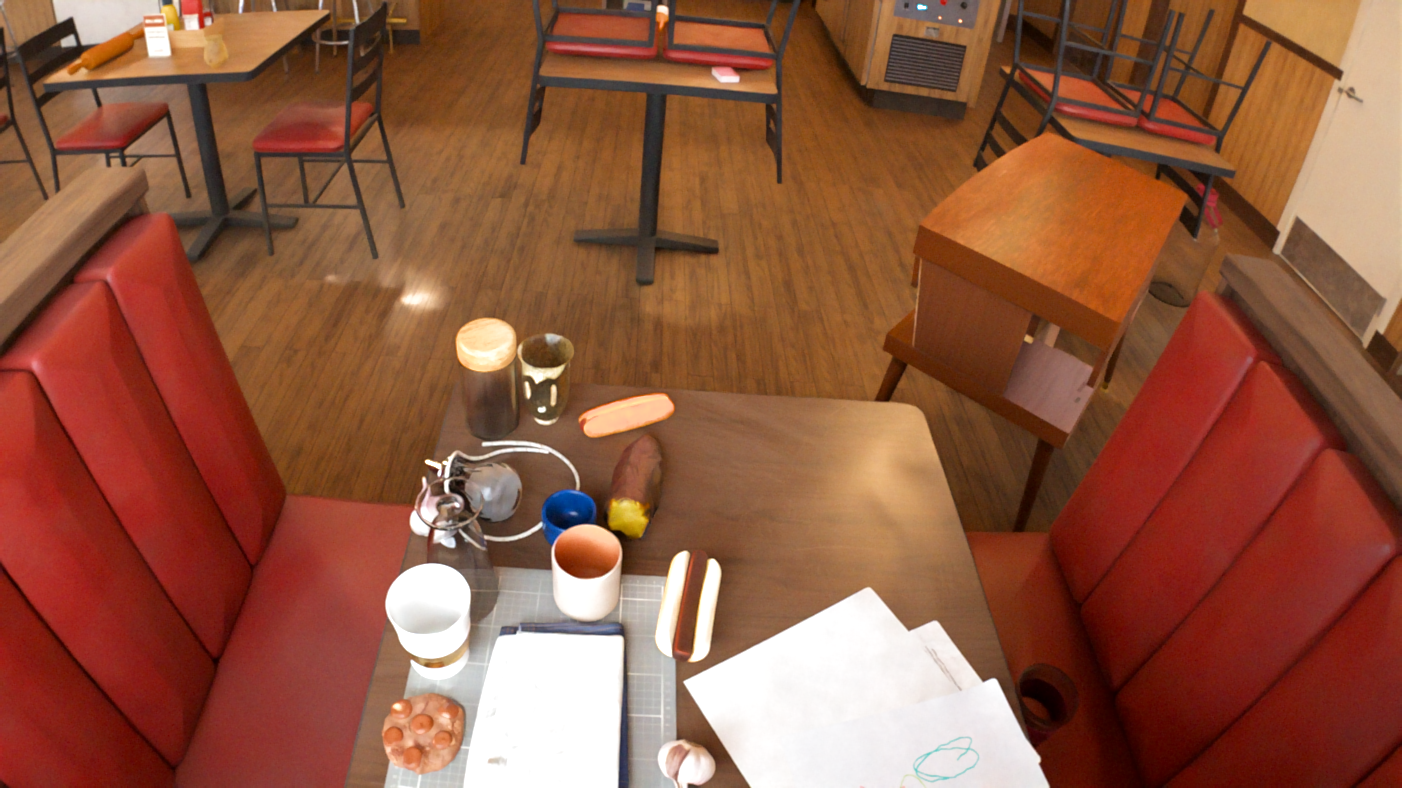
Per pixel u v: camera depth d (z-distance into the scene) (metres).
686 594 0.910
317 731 1.041
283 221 2.988
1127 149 2.501
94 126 2.632
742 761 0.795
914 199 3.734
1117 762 1.113
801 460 1.160
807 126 4.331
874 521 1.079
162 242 1.015
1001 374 1.834
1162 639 1.122
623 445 1.149
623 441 1.155
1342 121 3.338
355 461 2.090
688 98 4.491
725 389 2.485
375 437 2.169
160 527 0.976
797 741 0.816
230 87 4.237
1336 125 3.385
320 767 1.000
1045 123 2.640
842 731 0.829
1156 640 1.131
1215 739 0.966
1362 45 3.134
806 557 1.020
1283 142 3.818
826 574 1.001
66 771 0.715
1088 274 1.716
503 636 0.870
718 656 0.894
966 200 1.942
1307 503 0.875
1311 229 3.618
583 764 0.754
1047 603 1.357
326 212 3.128
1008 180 2.087
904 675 0.890
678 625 0.873
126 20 4.645
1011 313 1.754
